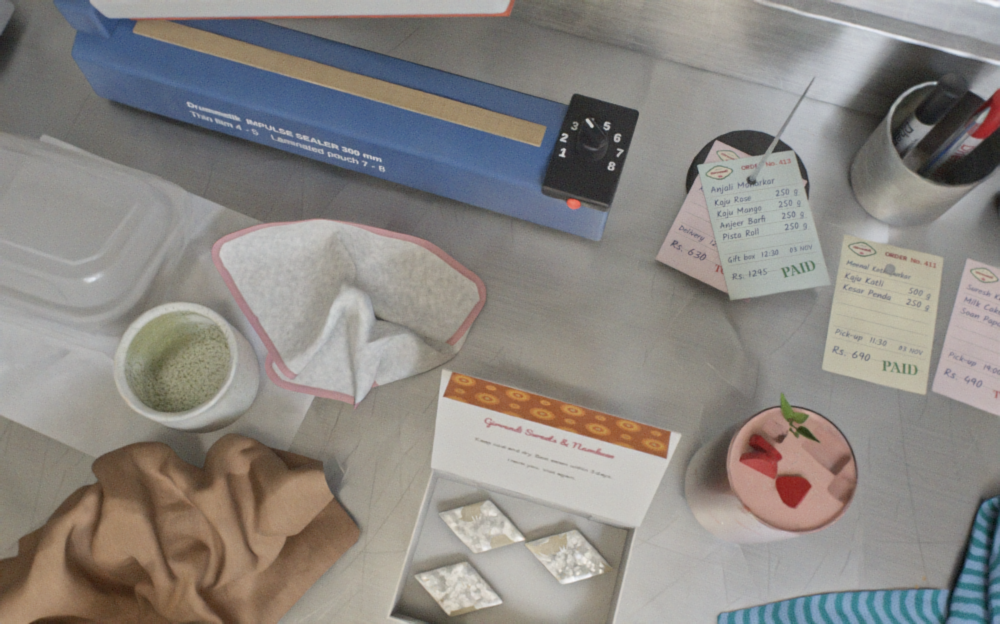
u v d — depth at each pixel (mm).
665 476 639
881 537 624
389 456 646
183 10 600
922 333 665
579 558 614
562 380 660
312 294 674
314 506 581
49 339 675
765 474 503
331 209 702
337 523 621
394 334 628
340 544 610
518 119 641
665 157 710
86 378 665
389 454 646
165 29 668
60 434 654
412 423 653
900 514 628
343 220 699
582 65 735
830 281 678
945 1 304
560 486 578
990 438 642
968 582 604
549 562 613
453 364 665
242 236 672
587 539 626
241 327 675
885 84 676
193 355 662
